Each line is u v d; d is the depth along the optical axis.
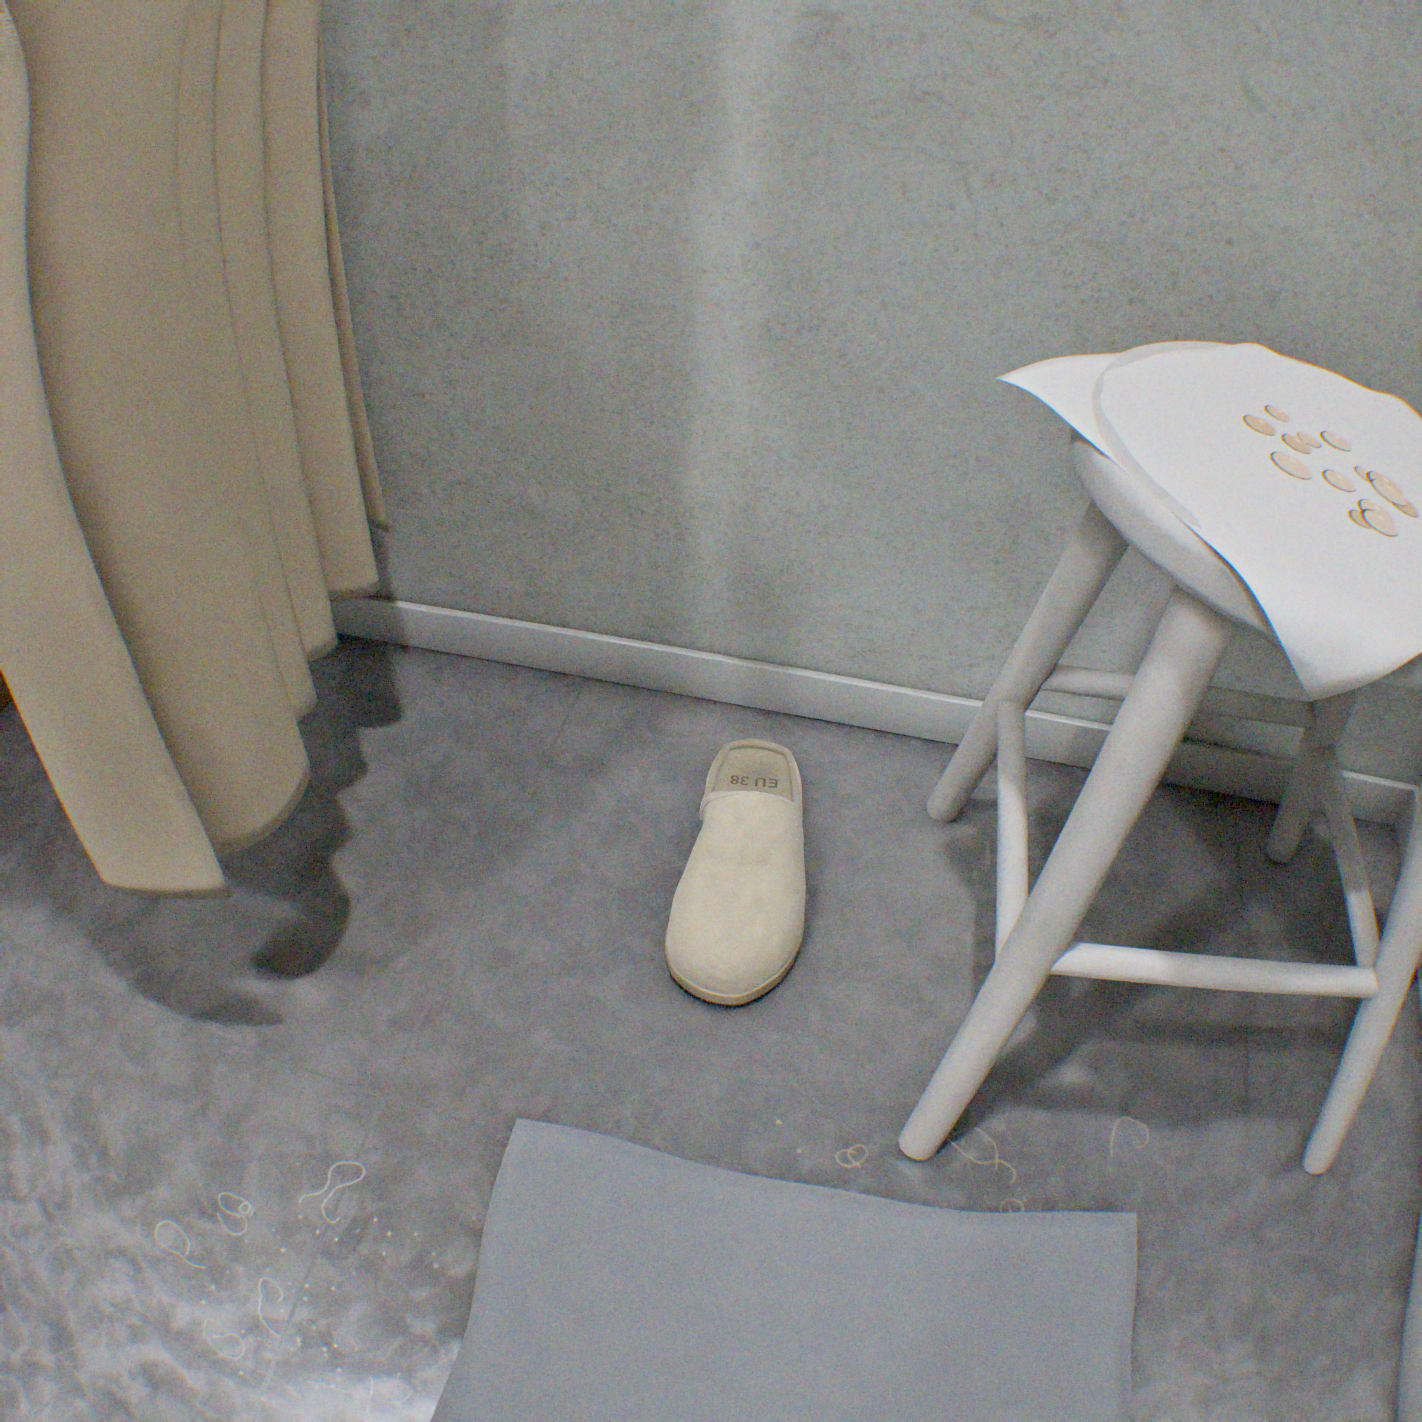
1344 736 0.889
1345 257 0.622
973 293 0.733
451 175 0.756
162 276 0.462
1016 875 0.679
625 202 0.747
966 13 0.593
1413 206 0.564
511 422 0.895
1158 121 0.607
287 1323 0.595
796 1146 0.717
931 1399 0.574
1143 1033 0.778
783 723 1.015
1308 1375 0.540
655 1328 0.613
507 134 0.725
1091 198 0.662
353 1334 0.597
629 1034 0.780
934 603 0.915
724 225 0.743
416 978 0.807
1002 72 0.617
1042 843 0.915
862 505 0.871
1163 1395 0.560
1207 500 0.469
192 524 0.546
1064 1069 0.758
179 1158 0.676
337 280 0.779
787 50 0.643
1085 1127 0.723
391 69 0.699
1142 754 0.518
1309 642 0.415
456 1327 0.610
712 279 0.774
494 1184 0.689
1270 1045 0.763
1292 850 0.882
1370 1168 0.669
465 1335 0.600
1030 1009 0.797
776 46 0.643
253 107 0.537
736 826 0.829
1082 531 0.671
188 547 0.548
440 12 0.659
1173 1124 0.720
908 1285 0.635
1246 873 0.890
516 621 1.034
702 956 0.781
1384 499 0.487
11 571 0.464
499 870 0.885
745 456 0.867
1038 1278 0.634
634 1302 0.627
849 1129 0.727
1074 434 0.531
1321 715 0.747
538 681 1.049
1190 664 0.489
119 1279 0.589
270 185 0.625
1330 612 0.414
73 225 0.392
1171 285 0.686
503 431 0.903
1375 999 0.584
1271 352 0.609
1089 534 0.665
